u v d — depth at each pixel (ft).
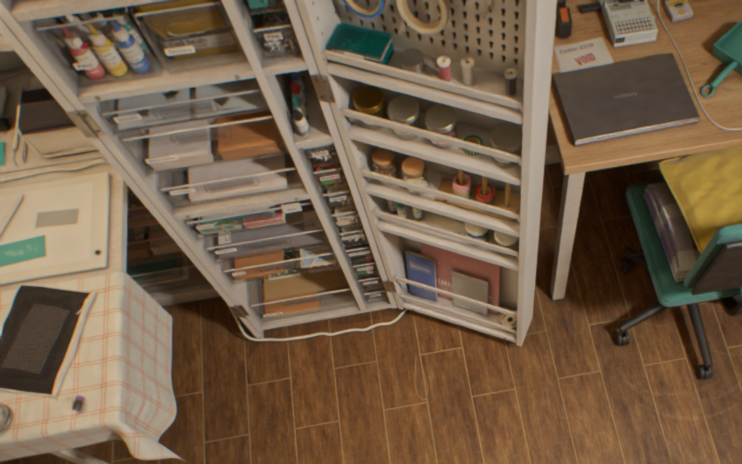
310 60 4.257
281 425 7.221
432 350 7.517
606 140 5.464
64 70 4.101
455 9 3.903
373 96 4.691
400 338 7.577
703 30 5.905
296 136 4.922
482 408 7.257
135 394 4.886
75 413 4.644
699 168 5.741
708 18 5.957
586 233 8.049
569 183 5.724
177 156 4.935
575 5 6.040
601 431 7.142
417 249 6.842
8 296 4.992
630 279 7.810
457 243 5.857
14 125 5.590
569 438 7.119
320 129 4.943
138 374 4.998
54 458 7.124
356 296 7.081
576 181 5.716
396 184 5.247
